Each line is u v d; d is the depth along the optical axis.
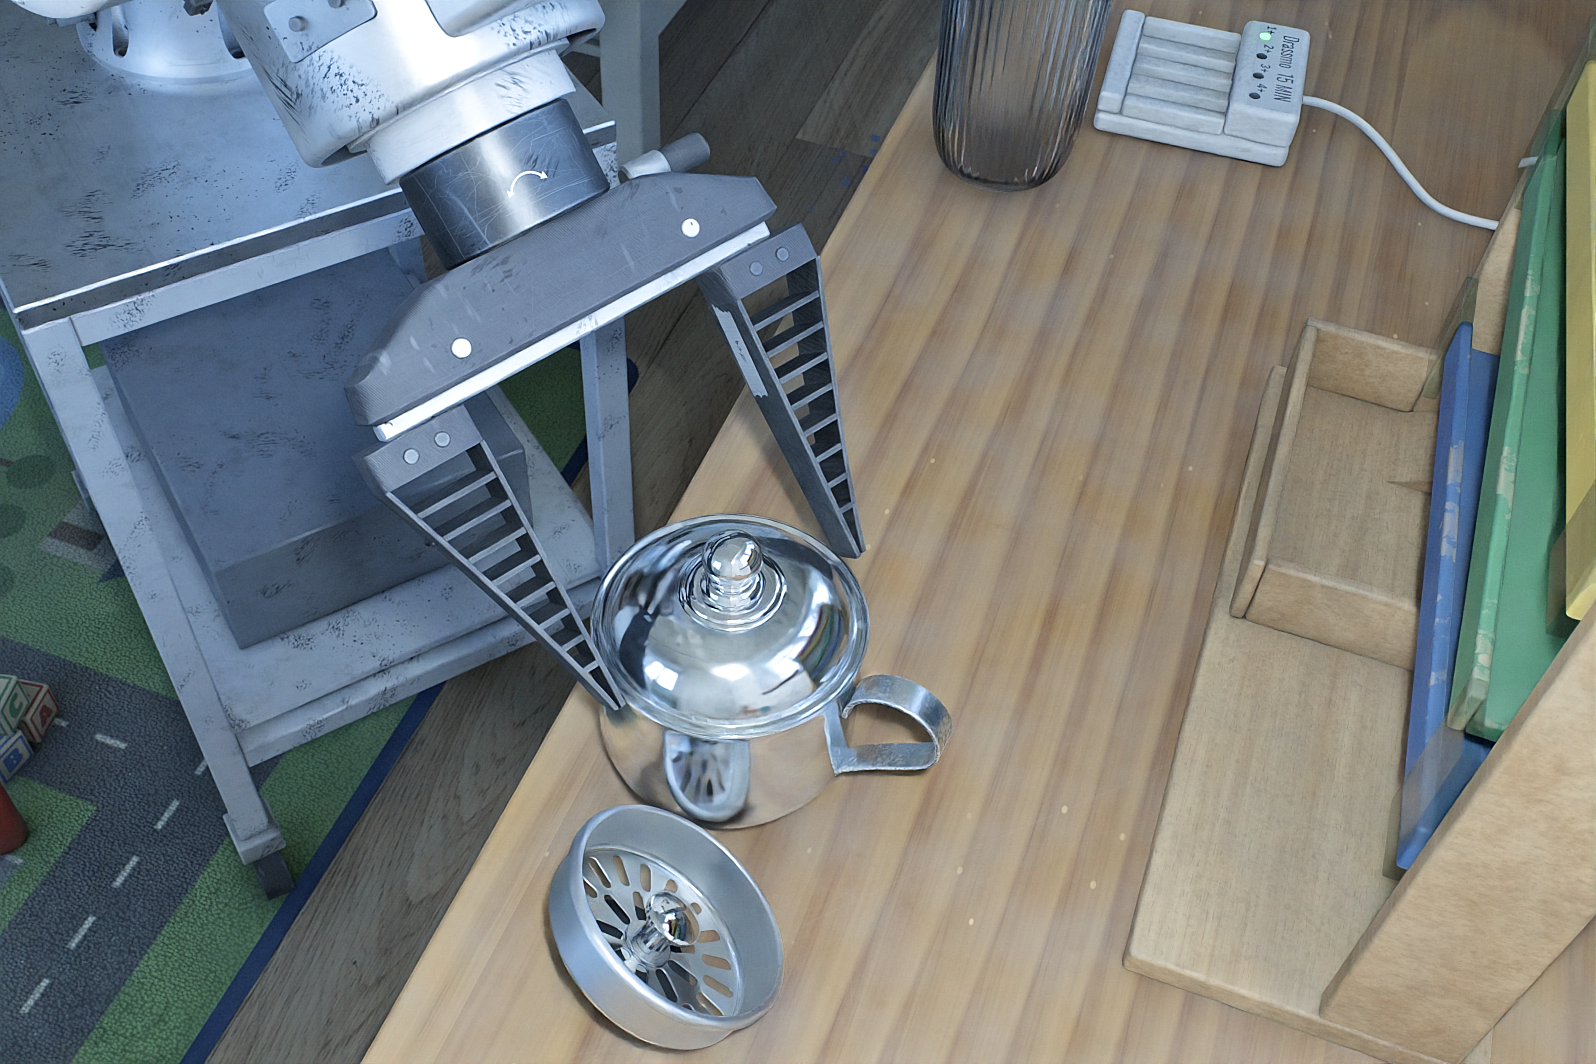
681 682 0.483
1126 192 0.797
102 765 1.425
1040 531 0.646
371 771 1.434
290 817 1.400
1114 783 0.568
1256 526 0.600
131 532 1.001
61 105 0.974
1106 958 0.524
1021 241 0.767
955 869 0.543
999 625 0.613
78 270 0.876
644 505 1.665
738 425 0.677
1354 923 0.523
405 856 1.385
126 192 0.922
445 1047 0.494
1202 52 0.863
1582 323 0.424
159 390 1.292
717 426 1.746
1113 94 0.812
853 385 0.696
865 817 0.554
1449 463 0.549
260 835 1.287
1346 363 0.676
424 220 0.463
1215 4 0.918
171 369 1.308
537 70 0.450
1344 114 0.838
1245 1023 0.511
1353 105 0.857
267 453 1.252
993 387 0.700
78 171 0.933
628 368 1.794
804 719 0.487
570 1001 0.505
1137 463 0.673
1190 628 0.616
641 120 1.747
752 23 2.281
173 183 0.929
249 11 0.428
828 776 0.531
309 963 1.316
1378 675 0.591
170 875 1.358
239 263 0.913
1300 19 0.912
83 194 0.919
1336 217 0.792
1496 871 0.417
